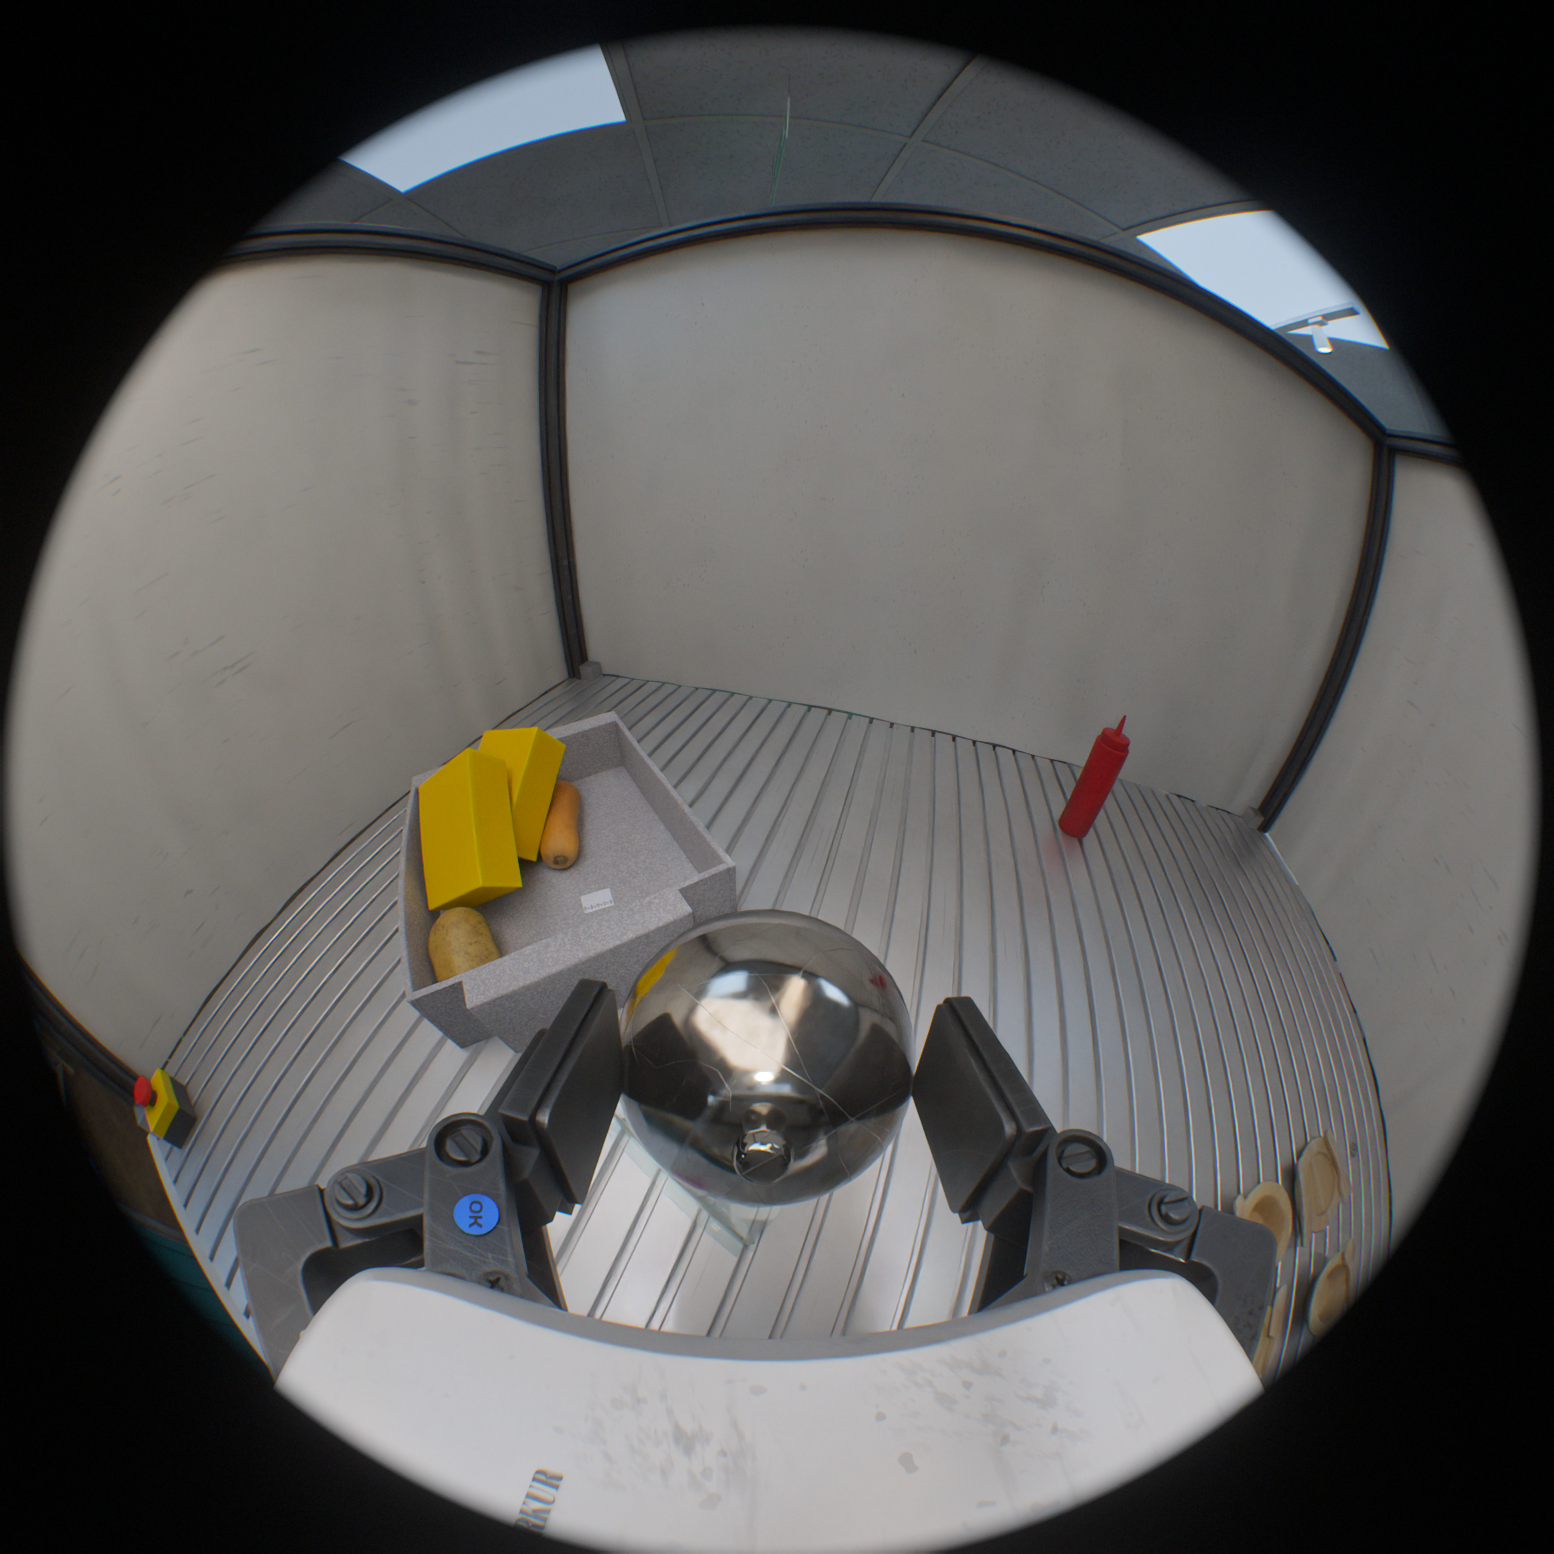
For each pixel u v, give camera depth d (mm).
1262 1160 169
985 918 484
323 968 347
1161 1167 223
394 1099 262
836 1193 259
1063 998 392
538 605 843
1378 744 284
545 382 570
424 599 566
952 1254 207
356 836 1669
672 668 950
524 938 414
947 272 333
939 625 723
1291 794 546
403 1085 276
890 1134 82
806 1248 229
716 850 425
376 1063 284
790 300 436
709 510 721
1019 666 716
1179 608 525
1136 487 450
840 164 299
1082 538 541
